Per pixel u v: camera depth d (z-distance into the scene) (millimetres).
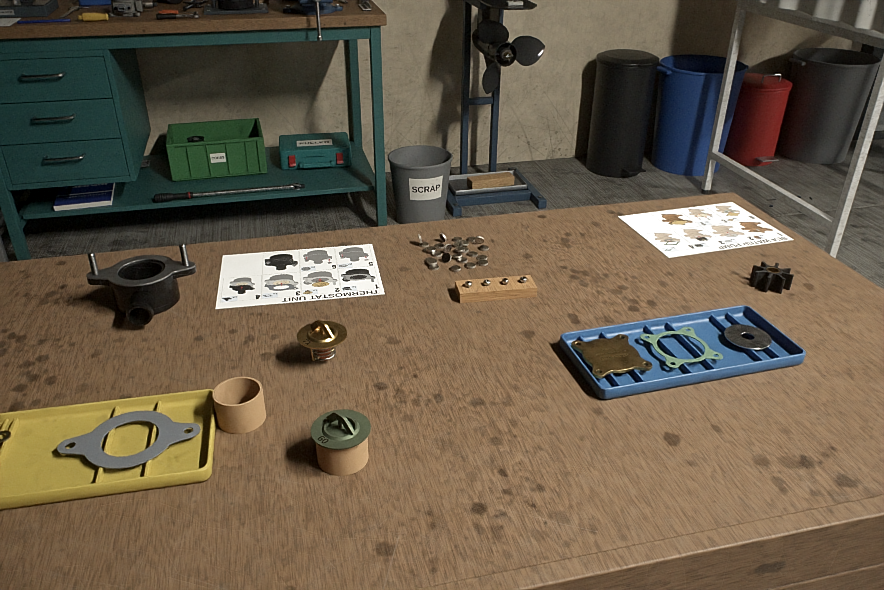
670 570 522
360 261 1027
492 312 913
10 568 577
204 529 612
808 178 3816
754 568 546
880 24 2463
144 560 584
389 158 3152
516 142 3942
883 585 603
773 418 741
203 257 1035
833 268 1021
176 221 3297
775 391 779
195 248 1059
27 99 2620
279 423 728
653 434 719
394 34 3517
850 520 547
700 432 722
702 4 3817
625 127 3674
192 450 688
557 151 4027
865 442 711
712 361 819
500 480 663
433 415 741
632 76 3549
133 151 2863
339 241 1083
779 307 929
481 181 3515
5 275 985
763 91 3768
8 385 778
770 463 685
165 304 905
